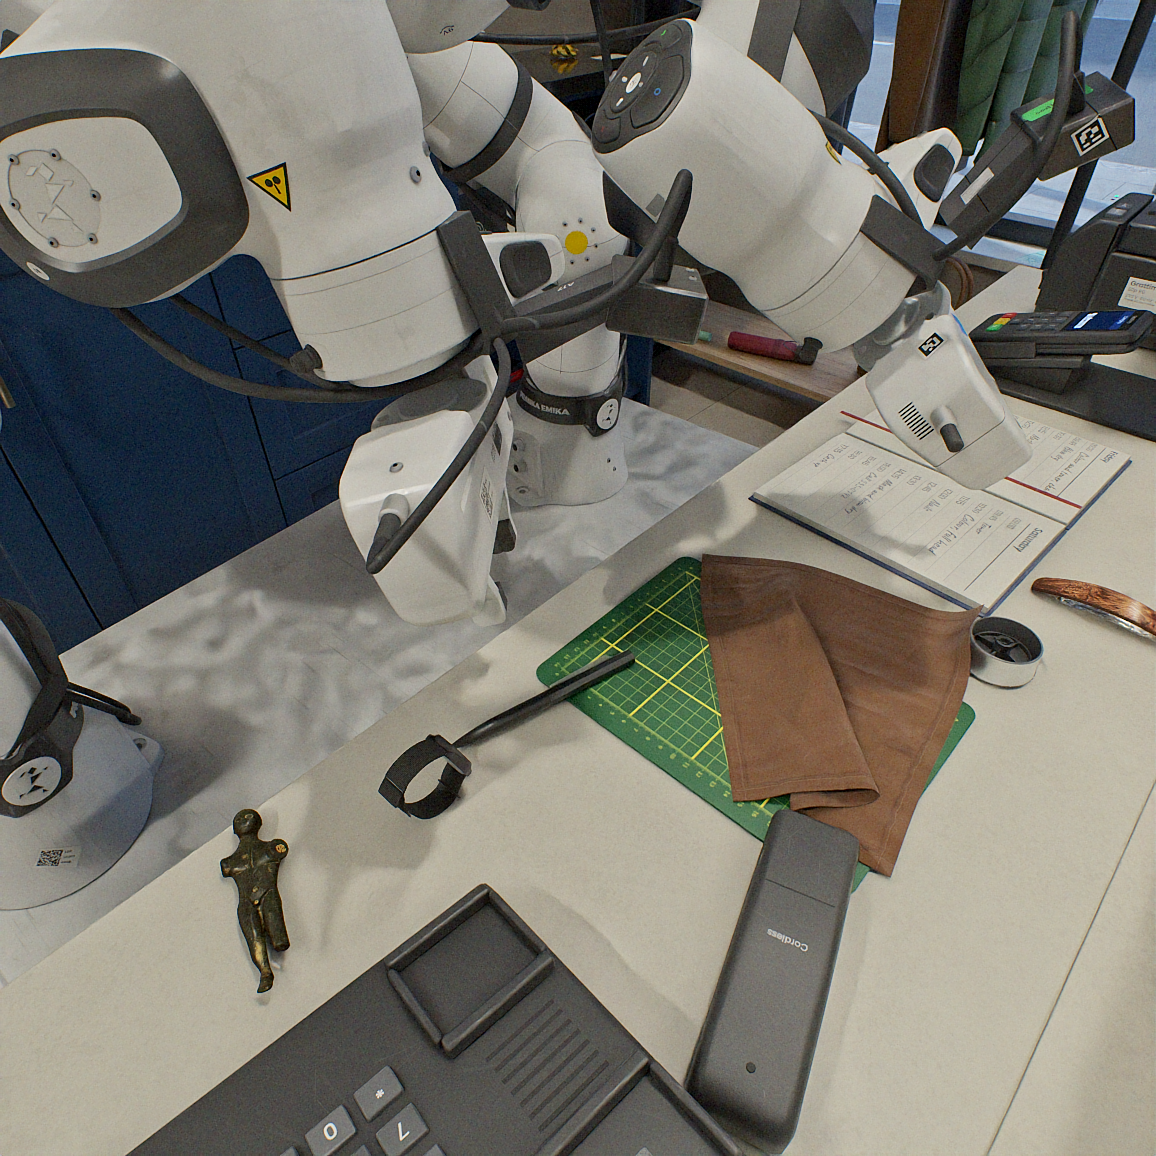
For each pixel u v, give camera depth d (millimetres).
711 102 364
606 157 395
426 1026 336
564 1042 329
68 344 1108
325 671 769
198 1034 374
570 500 969
